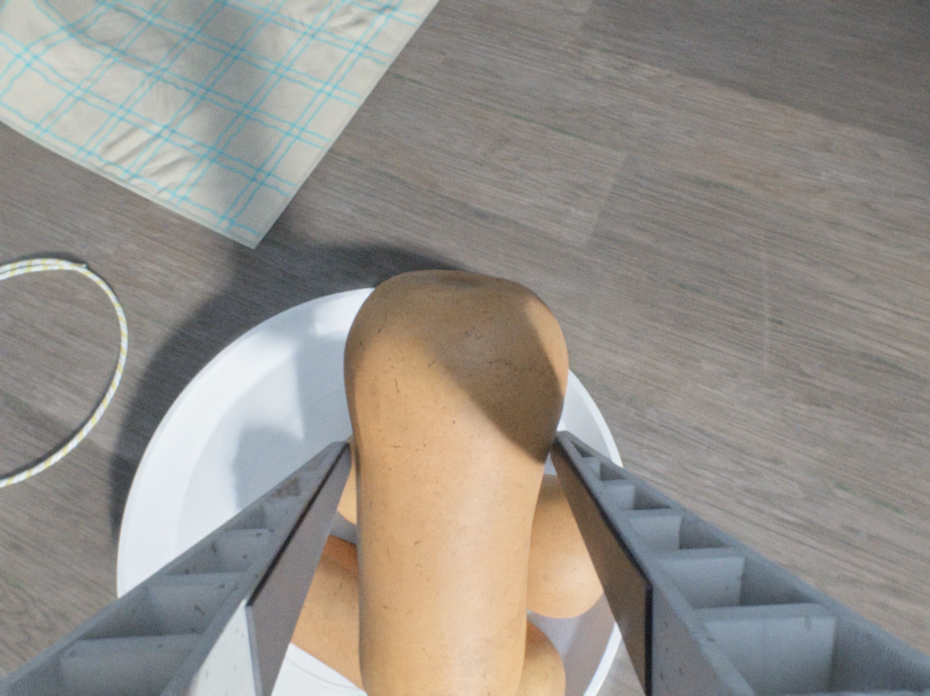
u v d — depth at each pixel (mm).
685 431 304
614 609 99
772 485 292
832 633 72
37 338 347
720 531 95
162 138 396
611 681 265
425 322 128
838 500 287
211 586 87
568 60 400
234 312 346
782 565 278
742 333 322
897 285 326
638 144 371
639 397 312
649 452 301
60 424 327
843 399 305
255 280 353
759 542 283
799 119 371
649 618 82
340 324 327
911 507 284
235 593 83
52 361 341
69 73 419
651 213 353
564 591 229
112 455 318
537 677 215
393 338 129
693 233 346
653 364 318
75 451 320
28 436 325
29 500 312
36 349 345
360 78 404
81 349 343
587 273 341
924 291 324
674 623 74
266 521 118
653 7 413
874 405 303
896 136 362
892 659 65
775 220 346
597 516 108
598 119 381
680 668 72
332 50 415
